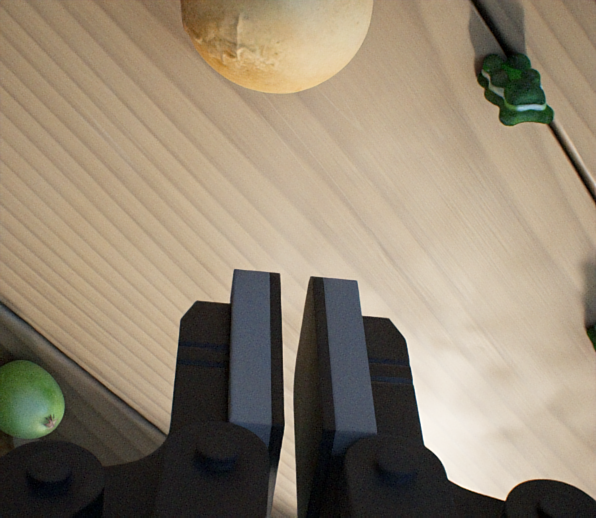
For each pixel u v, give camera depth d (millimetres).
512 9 353
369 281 420
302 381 167
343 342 154
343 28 295
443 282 427
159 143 364
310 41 292
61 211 375
